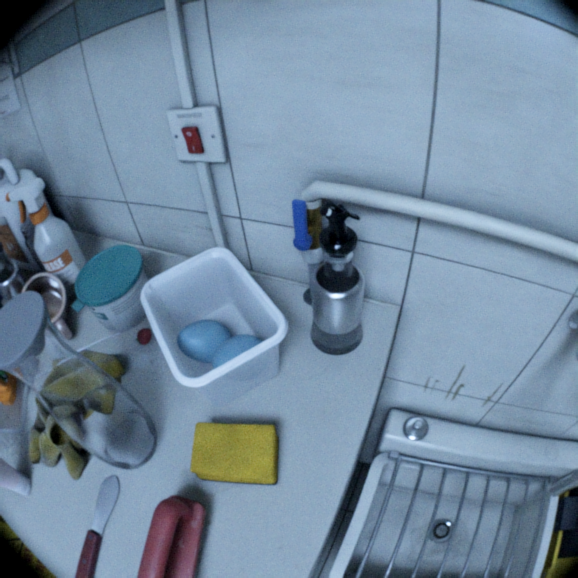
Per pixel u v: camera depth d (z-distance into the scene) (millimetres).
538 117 263
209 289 525
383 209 426
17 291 499
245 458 358
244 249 574
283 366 483
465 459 698
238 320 540
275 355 475
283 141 405
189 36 325
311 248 476
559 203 316
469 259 429
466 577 670
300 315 540
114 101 428
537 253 376
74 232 741
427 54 269
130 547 306
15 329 217
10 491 324
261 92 363
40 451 354
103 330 538
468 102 289
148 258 650
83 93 428
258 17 290
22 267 662
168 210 570
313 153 404
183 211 558
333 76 323
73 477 356
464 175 351
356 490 1117
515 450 659
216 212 519
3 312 231
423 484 835
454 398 673
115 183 566
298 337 514
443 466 740
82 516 325
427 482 815
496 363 551
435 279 475
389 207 388
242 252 581
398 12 245
